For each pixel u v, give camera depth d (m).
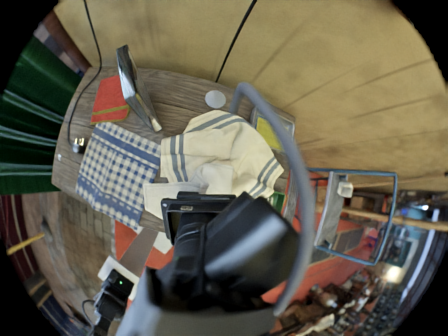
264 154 0.368
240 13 0.139
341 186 0.561
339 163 0.809
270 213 0.060
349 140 0.458
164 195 0.307
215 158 0.324
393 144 0.274
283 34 0.165
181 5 0.121
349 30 0.079
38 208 0.475
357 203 1.327
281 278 0.060
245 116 0.366
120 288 0.224
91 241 0.780
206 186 0.245
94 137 0.253
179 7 0.125
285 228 0.054
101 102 0.249
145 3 0.094
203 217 0.149
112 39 0.170
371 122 0.272
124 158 0.274
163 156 0.299
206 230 0.097
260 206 0.071
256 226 0.060
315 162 1.000
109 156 0.268
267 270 0.057
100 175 0.260
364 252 2.369
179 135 0.306
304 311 1.096
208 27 0.183
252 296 0.059
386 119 0.208
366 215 0.656
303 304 1.262
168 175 0.306
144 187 0.293
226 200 0.182
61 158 0.211
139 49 0.240
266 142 0.370
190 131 0.320
